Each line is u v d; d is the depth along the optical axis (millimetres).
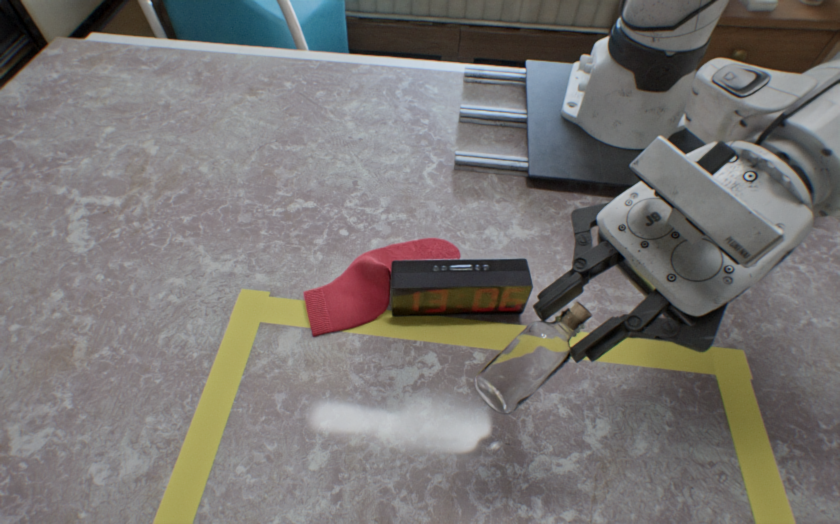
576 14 1649
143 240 630
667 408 509
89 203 667
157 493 454
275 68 863
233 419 496
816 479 471
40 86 821
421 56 2165
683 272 317
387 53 2175
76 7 2166
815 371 536
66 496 451
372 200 677
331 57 891
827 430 499
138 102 800
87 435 484
